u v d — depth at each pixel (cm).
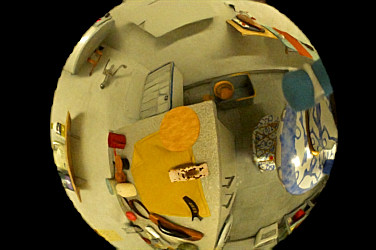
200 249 18.4
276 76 97.6
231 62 100.4
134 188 41.7
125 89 75.7
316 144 6.7
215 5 22.9
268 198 76.8
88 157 35.8
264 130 78.2
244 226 74.2
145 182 39.5
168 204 32.9
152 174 38.3
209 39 70.2
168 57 90.9
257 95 108.9
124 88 74.6
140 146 43.6
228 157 60.7
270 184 82.3
